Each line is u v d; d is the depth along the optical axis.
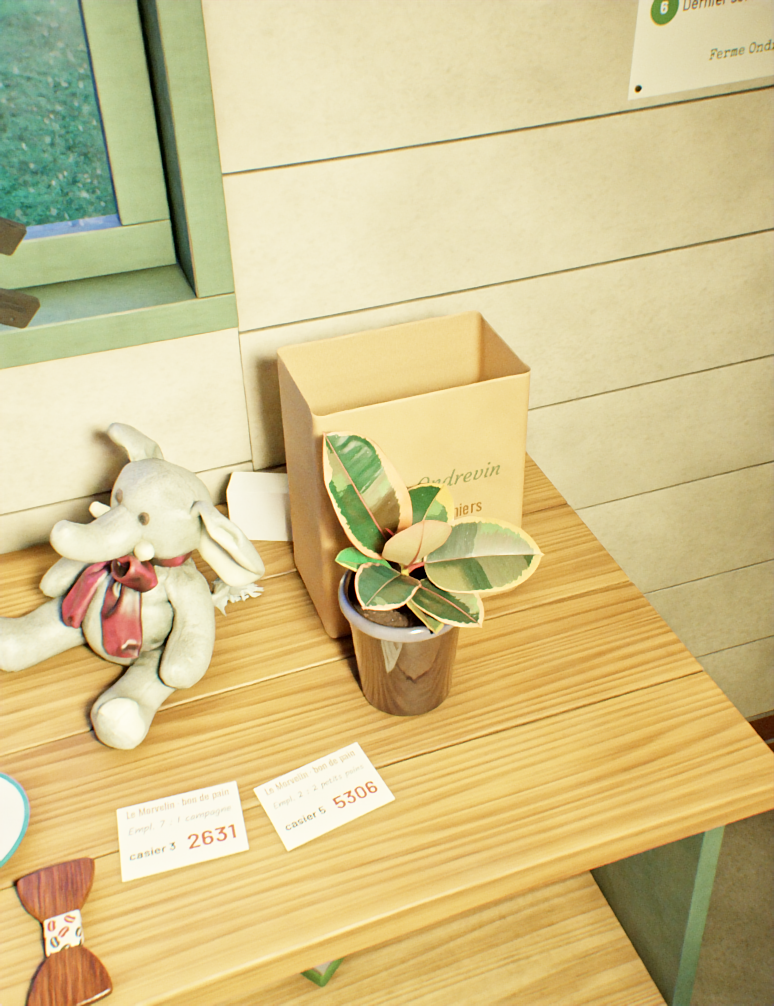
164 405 1.256
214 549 1.078
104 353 1.198
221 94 1.098
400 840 0.976
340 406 1.168
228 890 0.942
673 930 1.231
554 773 1.029
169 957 0.898
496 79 1.187
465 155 1.221
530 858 0.961
